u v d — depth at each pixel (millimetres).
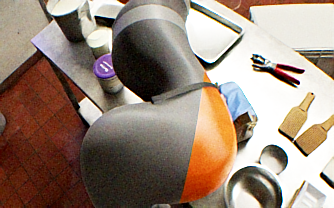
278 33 1442
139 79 418
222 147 327
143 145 337
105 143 356
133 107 364
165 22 385
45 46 1464
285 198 846
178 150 328
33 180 2288
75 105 2036
